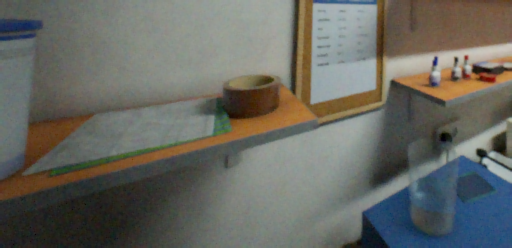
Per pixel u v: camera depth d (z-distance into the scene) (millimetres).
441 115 932
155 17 446
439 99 622
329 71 641
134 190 425
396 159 790
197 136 332
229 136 339
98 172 259
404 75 820
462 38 1026
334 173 656
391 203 581
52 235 370
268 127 367
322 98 628
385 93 769
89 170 262
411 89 706
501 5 1237
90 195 394
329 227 644
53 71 374
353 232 688
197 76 482
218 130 352
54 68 375
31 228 359
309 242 611
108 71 409
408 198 598
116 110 411
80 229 387
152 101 441
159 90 447
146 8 439
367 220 537
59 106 377
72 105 385
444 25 955
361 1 707
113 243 408
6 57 243
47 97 370
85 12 395
